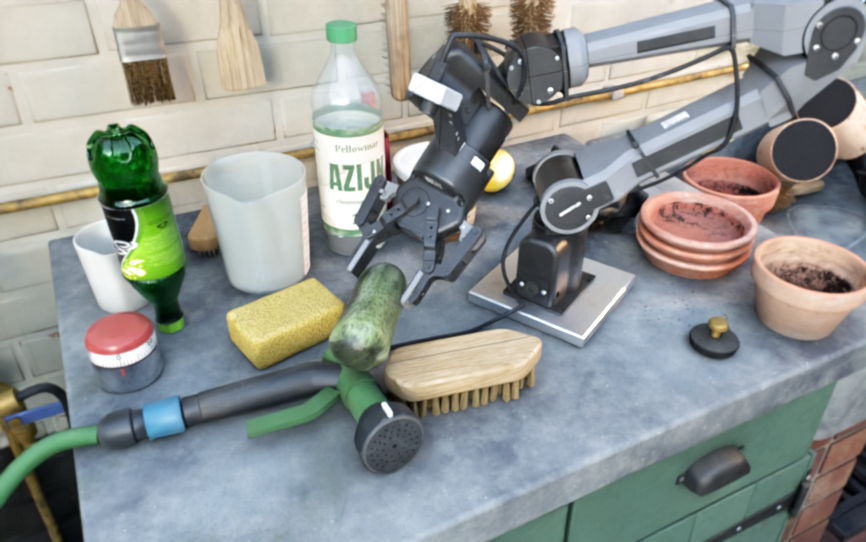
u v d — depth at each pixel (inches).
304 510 23.47
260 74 35.52
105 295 31.48
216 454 25.39
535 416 27.10
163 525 22.98
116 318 27.82
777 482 37.07
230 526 22.96
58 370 41.54
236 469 24.85
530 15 40.50
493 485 24.39
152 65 33.01
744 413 29.17
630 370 29.40
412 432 24.31
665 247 34.36
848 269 31.85
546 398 27.92
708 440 31.08
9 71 33.16
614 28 27.44
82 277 34.37
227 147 39.65
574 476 25.33
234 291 33.59
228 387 26.34
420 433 24.52
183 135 38.15
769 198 46.76
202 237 35.01
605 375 29.11
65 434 24.87
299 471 24.79
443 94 24.02
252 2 36.51
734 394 28.38
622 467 26.65
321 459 25.23
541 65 26.67
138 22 31.88
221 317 31.93
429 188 28.44
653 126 29.53
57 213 37.23
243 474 24.67
